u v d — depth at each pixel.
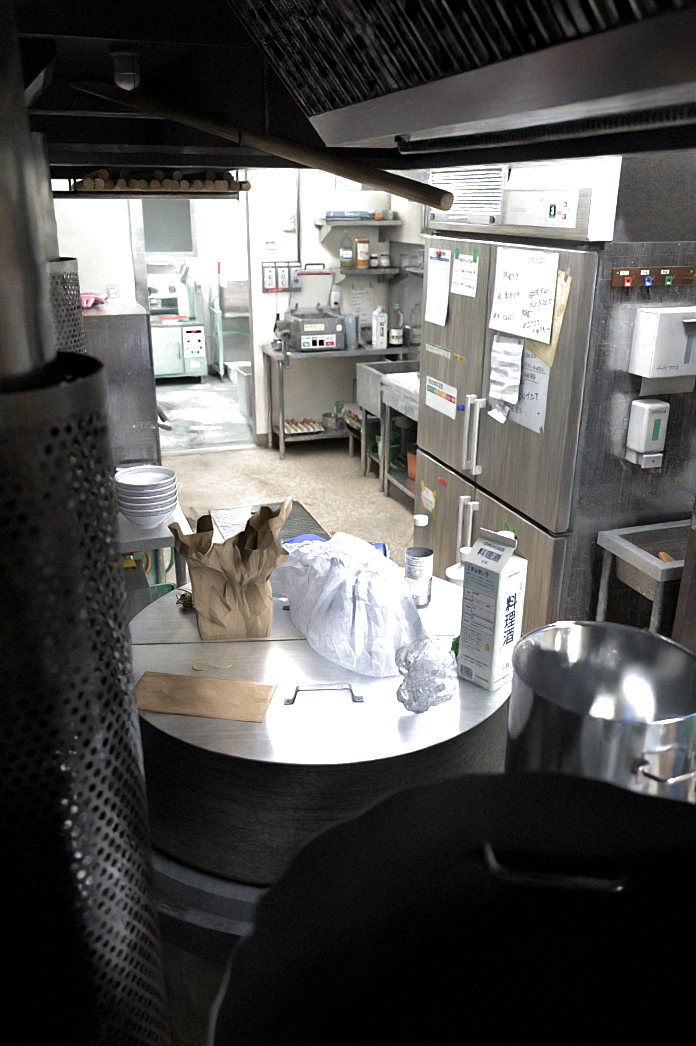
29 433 0.592
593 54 0.755
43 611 0.678
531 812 0.666
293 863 0.570
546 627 1.348
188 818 1.526
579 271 2.569
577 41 0.760
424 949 0.703
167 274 8.555
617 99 0.795
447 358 3.492
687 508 3.003
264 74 2.159
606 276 2.567
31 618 0.671
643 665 1.350
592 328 2.641
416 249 6.043
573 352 2.648
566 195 2.585
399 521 5.174
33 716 0.698
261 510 1.870
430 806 0.648
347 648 1.696
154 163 2.090
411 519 5.208
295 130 2.212
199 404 8.084
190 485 5.803
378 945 0.677
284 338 6.020
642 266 2.596
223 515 5.258
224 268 9.156
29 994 0.750
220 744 1.457
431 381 3.665
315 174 6.135
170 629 1.844
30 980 0.744
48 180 1.769
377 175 1.868
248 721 1.519
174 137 3.524
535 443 2.921
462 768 1.576
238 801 1.494
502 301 3.008
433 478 3.765
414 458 5.344
